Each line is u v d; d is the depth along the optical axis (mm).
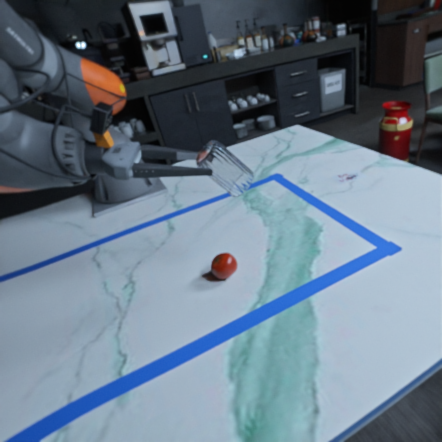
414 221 830
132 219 1065
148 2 2562
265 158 1347
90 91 936
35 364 623
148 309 705
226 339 608
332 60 4041
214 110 3220
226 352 584
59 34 2912
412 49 4435
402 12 4717
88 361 609
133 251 905
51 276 861
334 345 564
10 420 543
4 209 2892
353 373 516
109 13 4911
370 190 995
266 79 3545
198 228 957
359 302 635
